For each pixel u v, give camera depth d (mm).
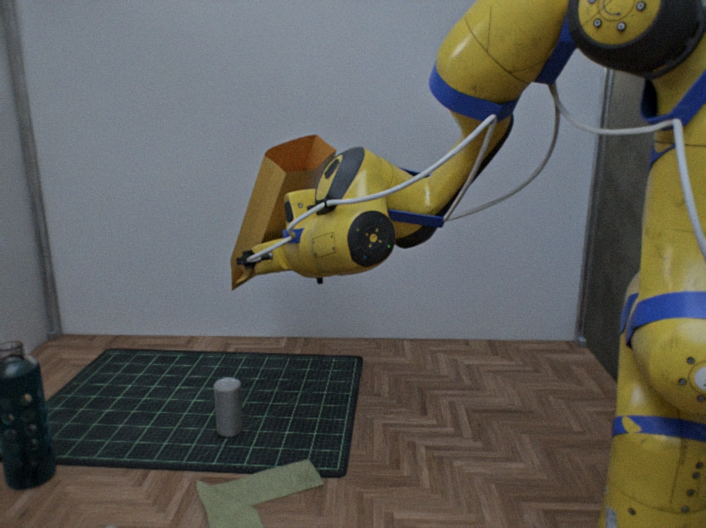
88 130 1360
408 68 1297
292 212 872
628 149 1514
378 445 1027
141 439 1042
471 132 737
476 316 1446
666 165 586
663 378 556
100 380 1255
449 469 961
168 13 1285
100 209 1410
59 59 1320
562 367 1314
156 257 1437
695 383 538
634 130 594
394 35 1280
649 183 616
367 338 1471
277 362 1336
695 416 651
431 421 1101
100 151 1372
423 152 1345
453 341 1452
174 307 1470
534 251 1397
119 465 969
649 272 601
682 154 535
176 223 1412
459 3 1258
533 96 1303
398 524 839
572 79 1290
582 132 1319
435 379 1261
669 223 587
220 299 1460
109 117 1350
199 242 1422
